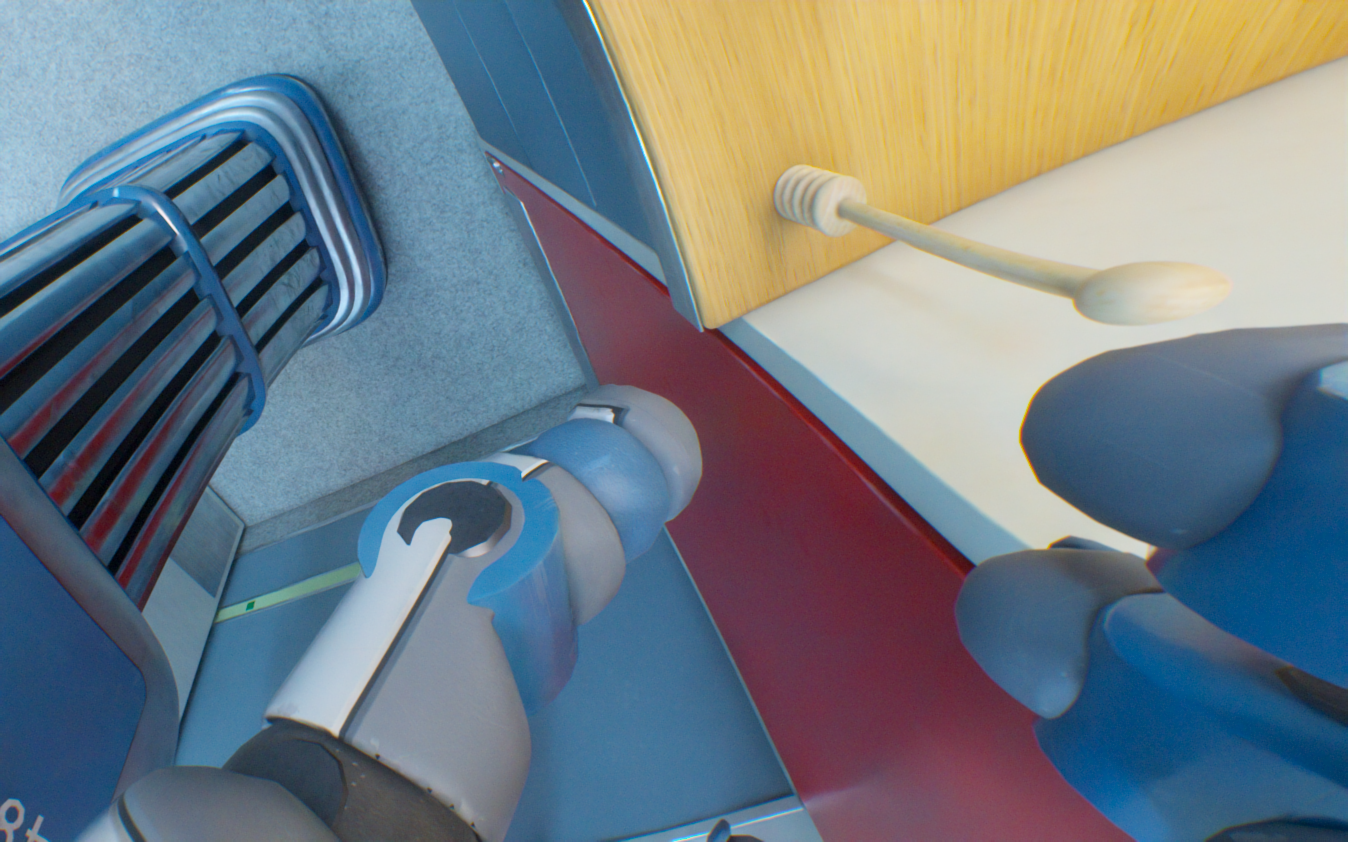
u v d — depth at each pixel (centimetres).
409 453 131.4
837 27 14.5
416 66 91.7
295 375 123.0
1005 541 9.4
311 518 133.8
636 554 7.6
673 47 15.5
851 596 17.9
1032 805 11.7
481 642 5.5
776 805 44.5
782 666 33.3
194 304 55.6
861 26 14.4
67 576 25.1
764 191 17.4
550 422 115.6
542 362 117.9
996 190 16.3
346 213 88.4
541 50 28.5
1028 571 5.3
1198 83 14.6
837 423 15.3
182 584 114.9
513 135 53.8
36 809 18.2
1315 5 13.8
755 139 16.6
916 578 12.8
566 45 24.1
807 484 18.8
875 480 14.0
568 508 6.8
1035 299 12.7
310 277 79.8
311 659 5.7
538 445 8.3
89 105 97.0
